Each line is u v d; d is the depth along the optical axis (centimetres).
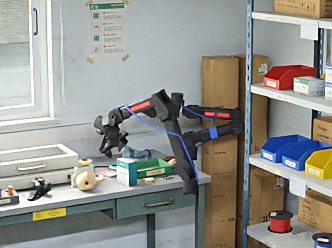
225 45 404.1
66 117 367.2
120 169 331.5
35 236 371.7
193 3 389.1
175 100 363.8
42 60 361.9
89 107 372.3
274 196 389.8
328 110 291.7
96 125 331.4
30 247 371.5
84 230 384.7
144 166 357.4
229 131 366.6
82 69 366.3
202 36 395.9
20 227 366.7
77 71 365.2
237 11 403.5
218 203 398.3
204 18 394.2
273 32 395.8
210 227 401.2
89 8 361.3
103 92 374.3
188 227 416.4
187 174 314.3
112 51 372.0
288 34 384.4
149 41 381.1
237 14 403.9
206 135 367.5
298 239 339.5
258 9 405.3
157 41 383.4
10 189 305.1
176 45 389.3
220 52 403.4
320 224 348.3
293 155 334.5
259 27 406.6
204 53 398.6
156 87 388.5
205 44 397.8
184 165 315.0
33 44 358.9
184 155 315.4
